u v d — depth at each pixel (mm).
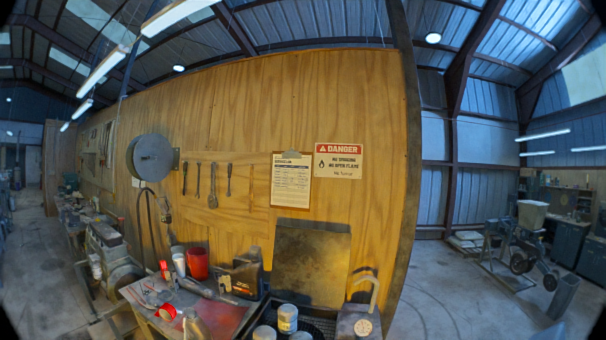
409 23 2717
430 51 3285
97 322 689
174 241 1212
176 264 966
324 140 969
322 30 3386
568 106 1173
